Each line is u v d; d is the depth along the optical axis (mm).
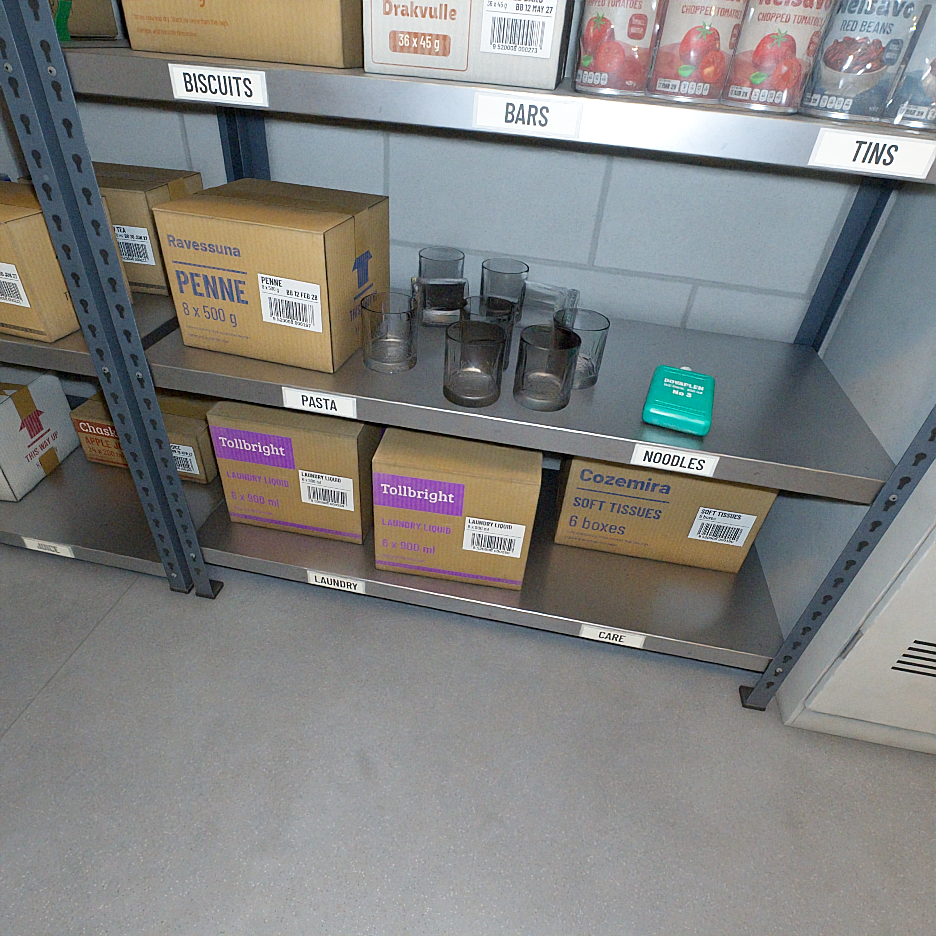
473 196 1063
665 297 1104
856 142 540
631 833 862
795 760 970
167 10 665
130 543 1164
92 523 1201
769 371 977
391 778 902
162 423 907
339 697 1006
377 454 928
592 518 1099
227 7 650
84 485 1294
